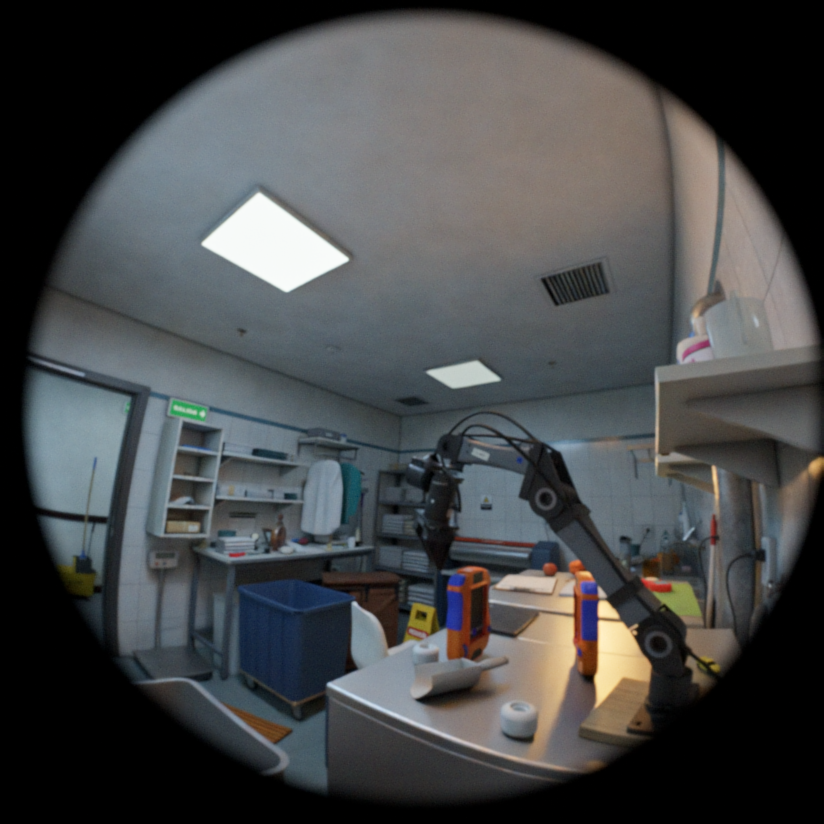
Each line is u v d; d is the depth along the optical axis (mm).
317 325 2707
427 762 425
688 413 518
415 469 817
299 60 930
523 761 364
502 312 2427
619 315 2374
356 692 536
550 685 569
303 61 935
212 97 1017
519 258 1878
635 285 2028
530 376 3603
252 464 3378
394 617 2769
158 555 2479
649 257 1776
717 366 362
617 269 1901
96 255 1809
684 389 414
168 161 1266
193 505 2631
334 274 2077
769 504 734
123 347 2525
